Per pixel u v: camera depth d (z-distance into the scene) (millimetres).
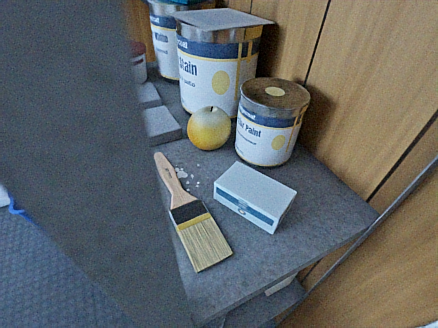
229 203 335
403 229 321
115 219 74
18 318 941
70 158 53
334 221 335
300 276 616
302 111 337
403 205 311
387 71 281
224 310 256
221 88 440
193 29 378
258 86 368
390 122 296
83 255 78
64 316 959
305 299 627
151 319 154
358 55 307
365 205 359
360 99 323
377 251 371
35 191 54
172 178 364
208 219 313
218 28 362
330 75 355
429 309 317
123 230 79
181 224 303
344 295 476
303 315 663
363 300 430
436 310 308
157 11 523
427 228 291
